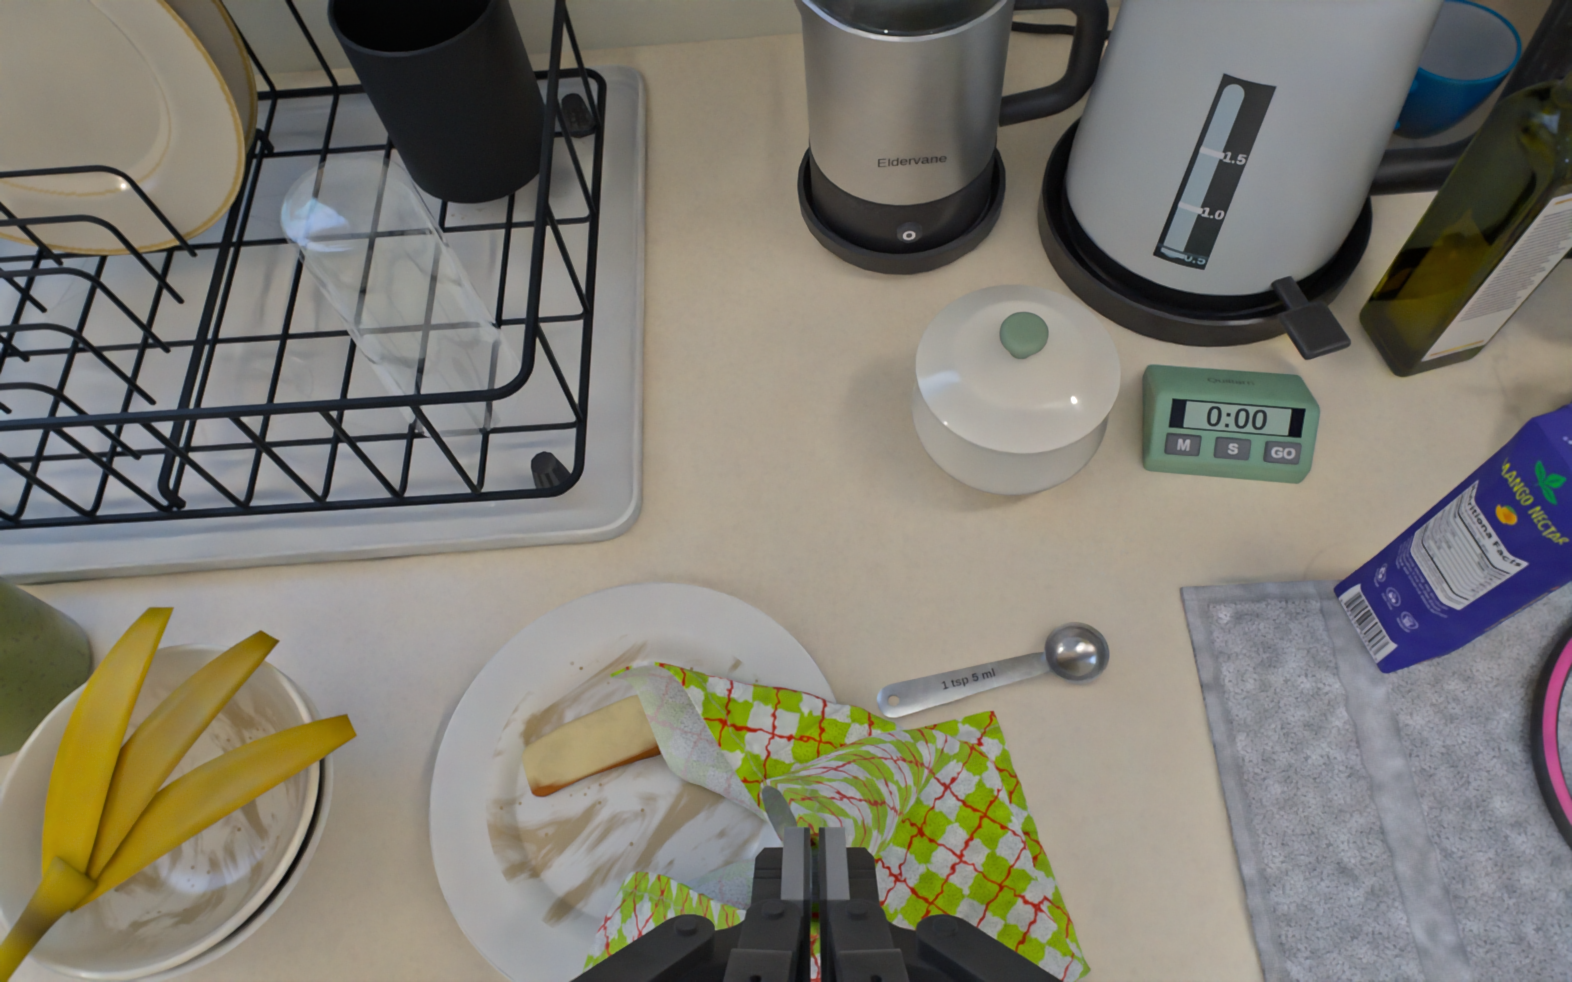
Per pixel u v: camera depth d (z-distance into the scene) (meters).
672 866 0.477
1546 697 0.484
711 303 0.636
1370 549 0.537
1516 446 0.389
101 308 0.662
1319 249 0.559
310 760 0.439
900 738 0.435
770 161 0.685
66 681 0.534
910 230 0.598
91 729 0.444
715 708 0.470
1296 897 0.463
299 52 0.740
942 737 0.466
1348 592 0.506
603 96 0.675
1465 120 0.660
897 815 0.385
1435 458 0.557
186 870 0.479
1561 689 0.486
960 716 0.513
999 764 0.496
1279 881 0.466
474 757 0.496
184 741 0.440
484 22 0.551
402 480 0.556
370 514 0.583
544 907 0.466
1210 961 0.457
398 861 0.500
